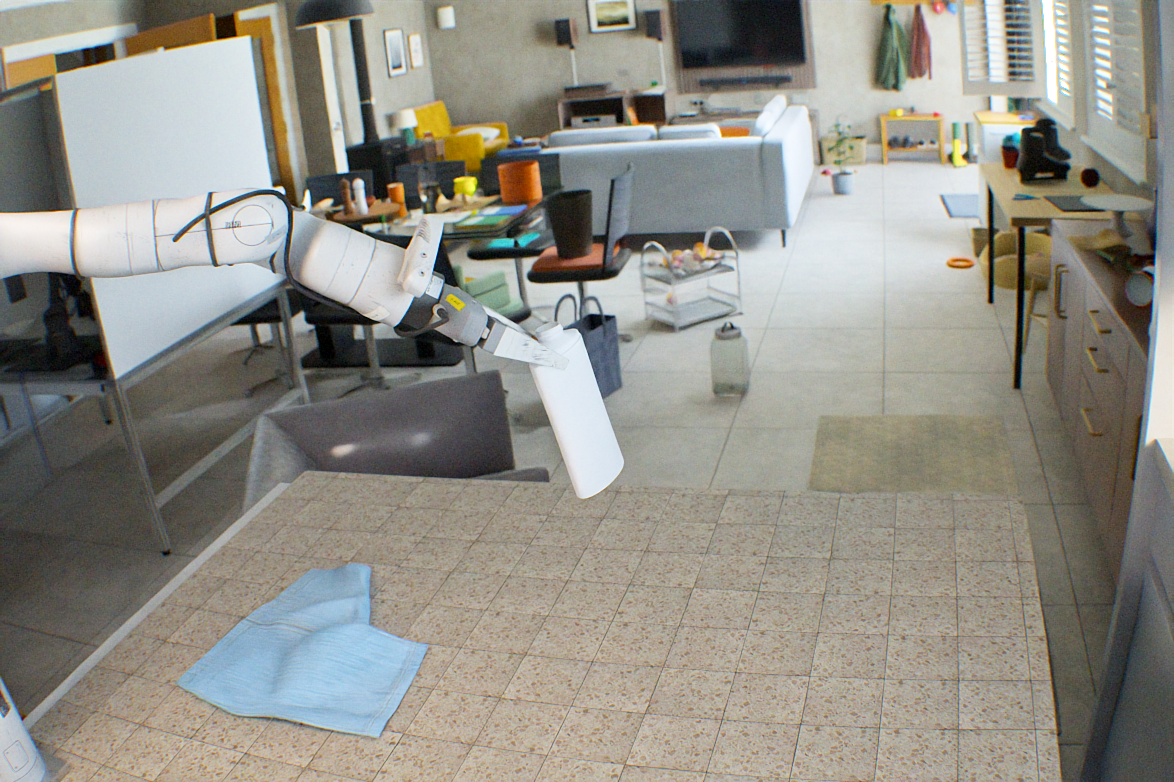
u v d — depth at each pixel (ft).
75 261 2.683
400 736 3.730
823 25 29.982
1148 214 11.612
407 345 17.569
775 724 3.598
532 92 33.322
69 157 9.321
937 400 13.154
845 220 23.322
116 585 10.579
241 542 5.345
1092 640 7.950
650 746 3.567
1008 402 12.828
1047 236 18.164
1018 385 13.167
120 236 2.689
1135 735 5.181
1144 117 10.322
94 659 4.317
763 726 3.597
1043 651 3.735
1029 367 13.867
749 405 13.680
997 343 14.892
